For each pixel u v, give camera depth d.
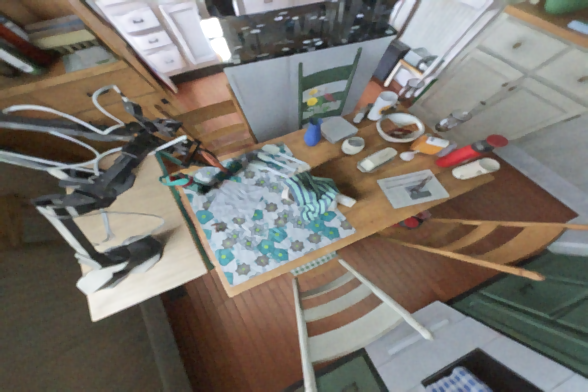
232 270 0.542
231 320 1.109
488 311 0.896
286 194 0.492
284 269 0.541
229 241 0.575
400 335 0.948
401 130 0.713
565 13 0.814
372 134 0.732
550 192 1.388
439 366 0.726
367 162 0.626
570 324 0.700
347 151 0.644
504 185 1.425
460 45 1.318
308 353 0.378
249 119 1.142
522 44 0.920
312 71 0.909
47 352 0.648
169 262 0.570
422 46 1.551
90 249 0.413
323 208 0.545
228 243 0.573
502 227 1.298
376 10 2.053
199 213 0.614
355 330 0.410
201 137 0.760
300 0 1.618
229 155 0.705
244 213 0.609
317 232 0.581
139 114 0.461
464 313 0.942
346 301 0.526
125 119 1.002
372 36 0.793
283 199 0.628
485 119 1.233
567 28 0.796
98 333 0.802
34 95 0.736
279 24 0.840
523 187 1.416
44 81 0.701
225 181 0.658
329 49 0.814
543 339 0.689
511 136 1.166
